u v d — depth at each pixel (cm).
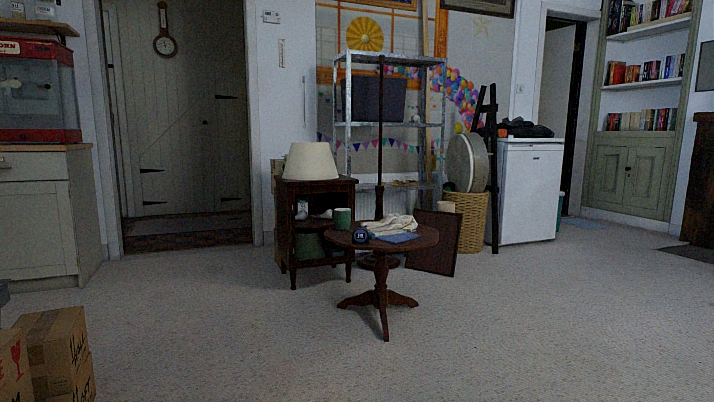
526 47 366.0
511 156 290.5
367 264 254.2
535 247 310.5
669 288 228.7
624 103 405.4
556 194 313.3
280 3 284.0
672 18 338.0
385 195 333.8
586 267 264.1
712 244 307.2
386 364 150.8
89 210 242.3
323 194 251.7
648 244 320.7
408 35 323.9
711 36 310.8
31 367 103.8
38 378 104.9
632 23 370.9
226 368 147.4
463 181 284.8
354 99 259.6
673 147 339.5
